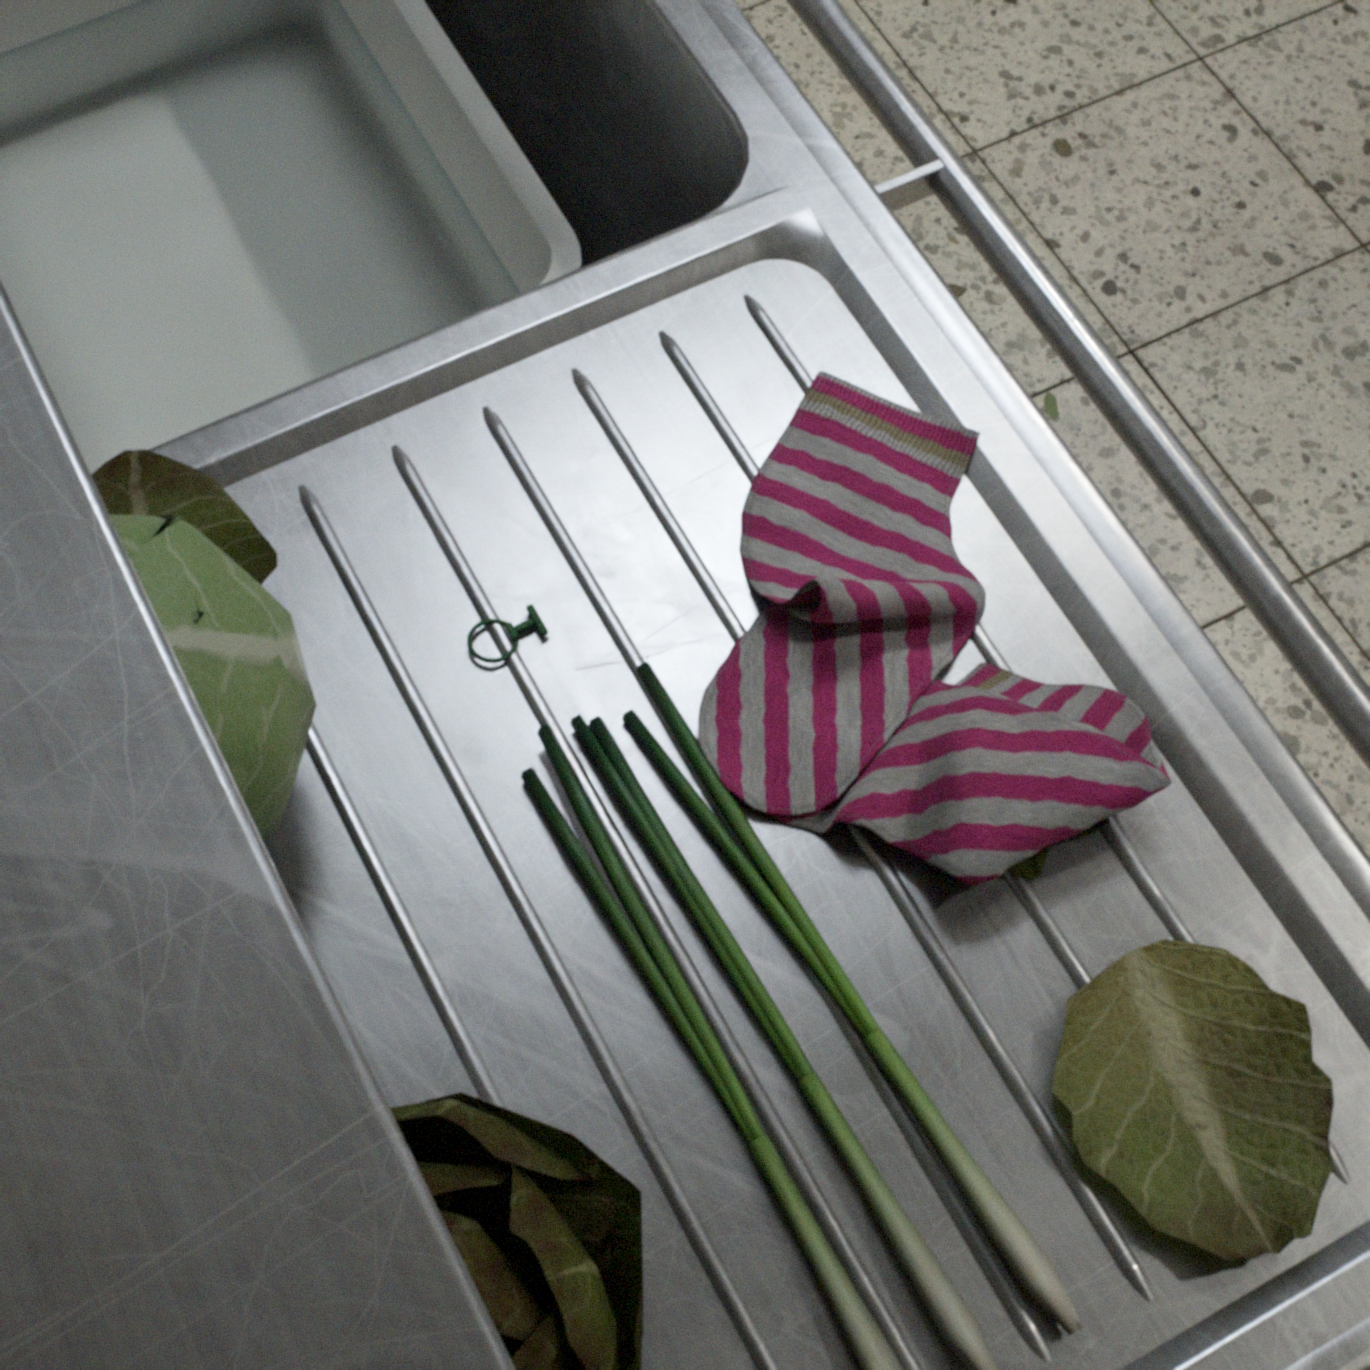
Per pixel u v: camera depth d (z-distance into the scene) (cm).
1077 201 209.5
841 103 215.4
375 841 79.7
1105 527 85.7
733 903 78.6
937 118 214.6
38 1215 26.9
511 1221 66.0
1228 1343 70.4
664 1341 71.0
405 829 79.9
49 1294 26.4
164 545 71.3
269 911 28.9
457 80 112.2
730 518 86.7
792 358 90.2
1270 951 77.8
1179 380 199.1
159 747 30.1
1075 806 76.7
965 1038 76.2
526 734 81.9
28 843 29.3
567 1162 68.8
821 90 216.3
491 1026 76.3
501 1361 26.1
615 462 87.9
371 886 78.8
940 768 78.0
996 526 86.6
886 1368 69.5
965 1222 72.7
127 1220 26.8
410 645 83.7
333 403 88.5
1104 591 84.4
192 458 87.2
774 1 222.3
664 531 86.3
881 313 91.0
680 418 89.0
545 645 83.8
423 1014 76.5
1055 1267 72.3
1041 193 209.9
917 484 87.1
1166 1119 74.5
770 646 83.0
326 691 82.7
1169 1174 73.2
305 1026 28.1
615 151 113.5
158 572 70.4
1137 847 79.8
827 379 89.5
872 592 81.2
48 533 31.8
